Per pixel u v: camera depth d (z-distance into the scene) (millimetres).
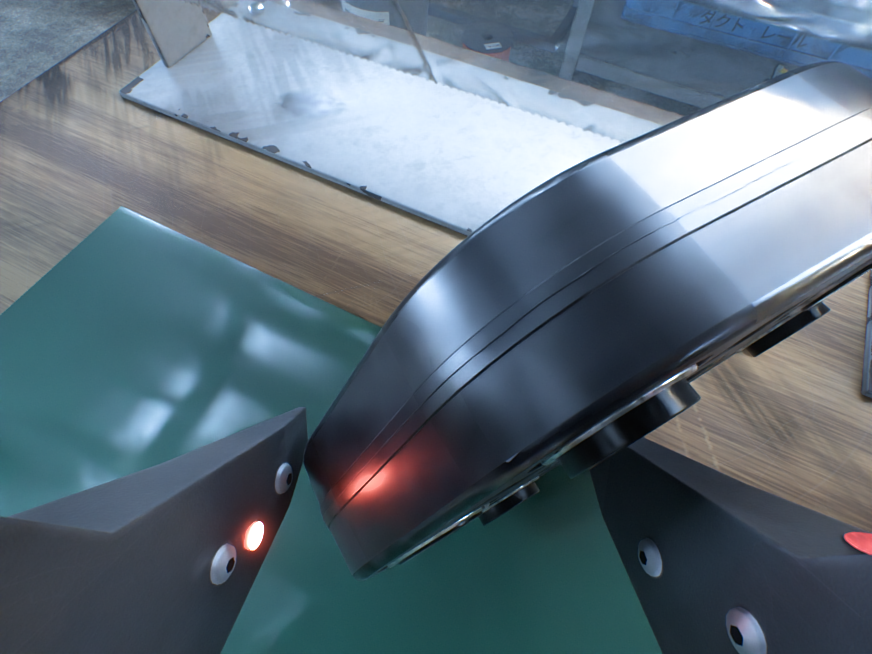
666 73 1350
